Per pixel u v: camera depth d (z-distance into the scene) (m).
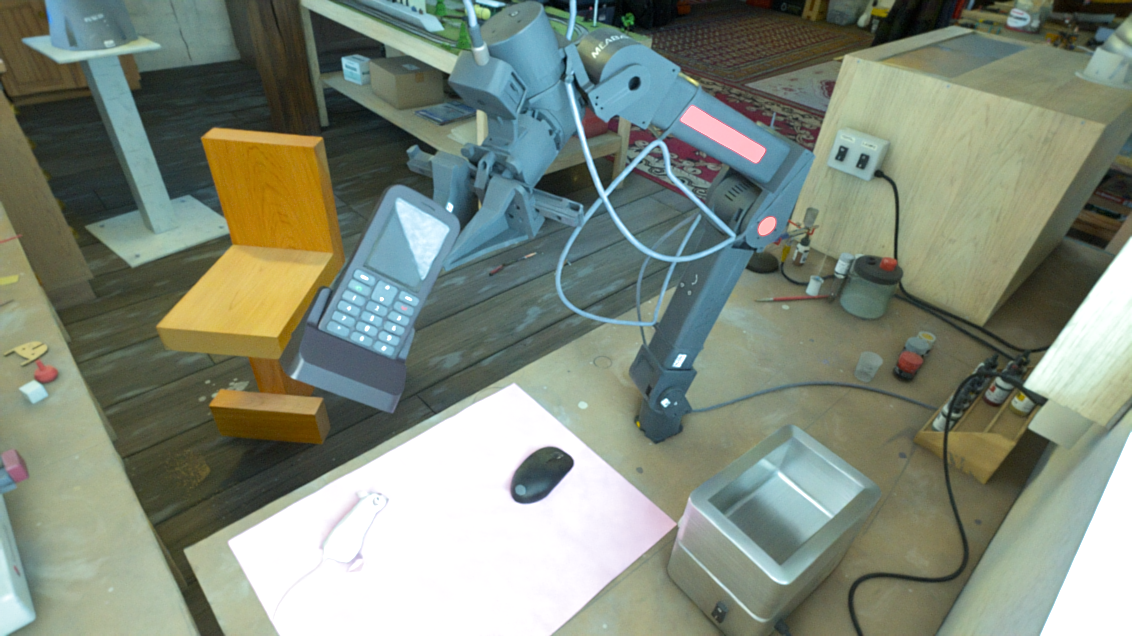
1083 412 0.567
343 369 0.435
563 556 0.746
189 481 1.727
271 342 1.530
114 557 0.706
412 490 0.806
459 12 3.085
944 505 0.852
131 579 0.688
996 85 1.090
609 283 2.668
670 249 2.936
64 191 2.950
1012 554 0.602
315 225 1.778
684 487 0.844
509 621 0.681
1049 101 1.033
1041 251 1.276
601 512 0.799
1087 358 0.548
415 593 0.695
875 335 1.153
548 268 2.726
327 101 4.159
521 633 0.671
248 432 1.845
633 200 3.318
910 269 1.257
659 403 0.833
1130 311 0.513
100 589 0.677
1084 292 1.332
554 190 3.343
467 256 0.494
